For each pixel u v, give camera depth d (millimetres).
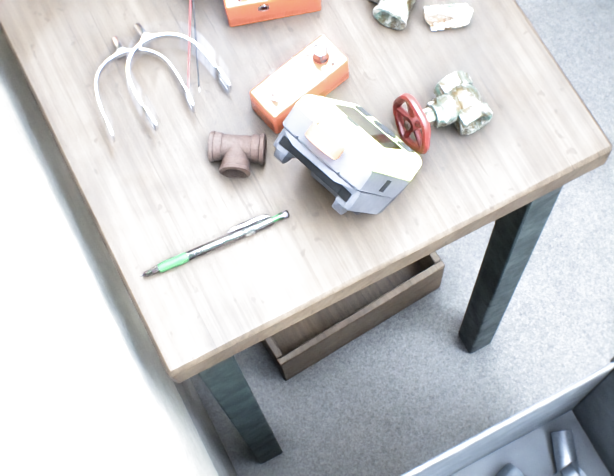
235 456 1774
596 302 1821
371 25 1082
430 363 1804
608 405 1272
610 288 1827
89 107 1071
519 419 1186
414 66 1065
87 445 524
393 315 1829
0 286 508
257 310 998
